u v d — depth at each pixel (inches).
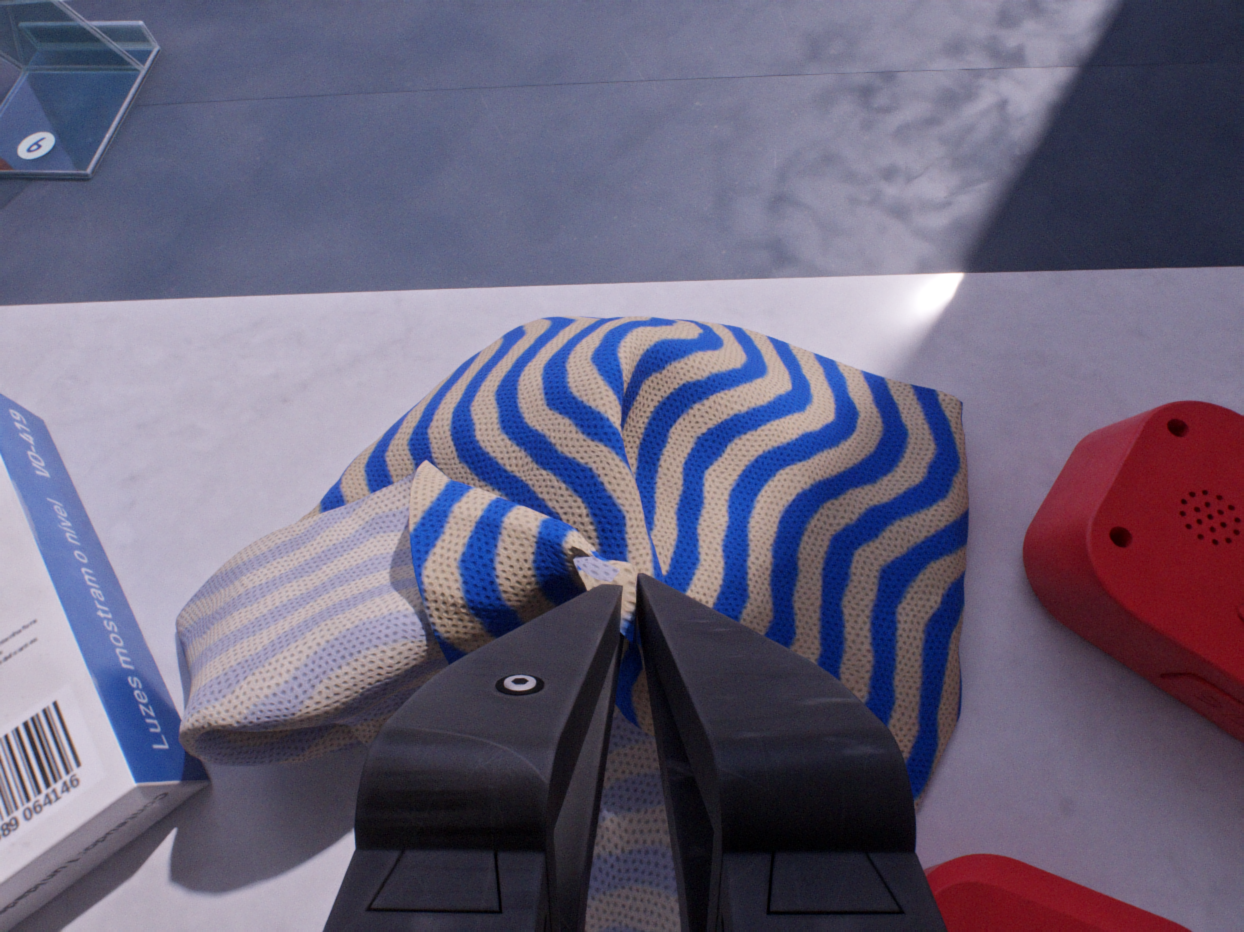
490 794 2.60
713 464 7.34
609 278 9.44
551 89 11.07
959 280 9.14
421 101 11.08
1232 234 9.34
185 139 10.96
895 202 9.80
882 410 8.02
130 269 9.88
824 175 10.07
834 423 7.77
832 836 2.57
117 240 10.12
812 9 11.65
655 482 7.35
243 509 8.19
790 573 6.96
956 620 6.86
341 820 6.76
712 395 7.41
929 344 8.75
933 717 6.72
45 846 5.71
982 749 6.79
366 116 10.99
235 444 8.56
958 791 6.65
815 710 2.96
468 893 2.45
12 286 9.84
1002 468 8.01
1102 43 11.04
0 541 6.88
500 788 2.61
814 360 8.58
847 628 6.84
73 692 6.24
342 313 9.33
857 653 6.78
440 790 2.61
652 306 9.17
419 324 9.20
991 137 10.26
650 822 5.95
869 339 8.82
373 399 8.75
